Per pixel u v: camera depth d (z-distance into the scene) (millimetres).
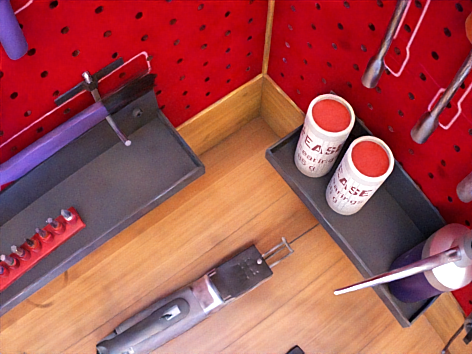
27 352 457
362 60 315
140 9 282
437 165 307
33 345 460
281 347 458
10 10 187
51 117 312
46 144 304
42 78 274
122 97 322
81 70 294
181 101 418
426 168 322
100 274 491
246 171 532
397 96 304
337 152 355
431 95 269
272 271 489
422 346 449
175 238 505
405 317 337
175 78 380
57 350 459
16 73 253
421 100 282
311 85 408
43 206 379
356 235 379
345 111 332
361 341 457
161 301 442
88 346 461
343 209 373
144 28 301
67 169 376
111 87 333
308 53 377
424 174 329
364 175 313
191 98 426
